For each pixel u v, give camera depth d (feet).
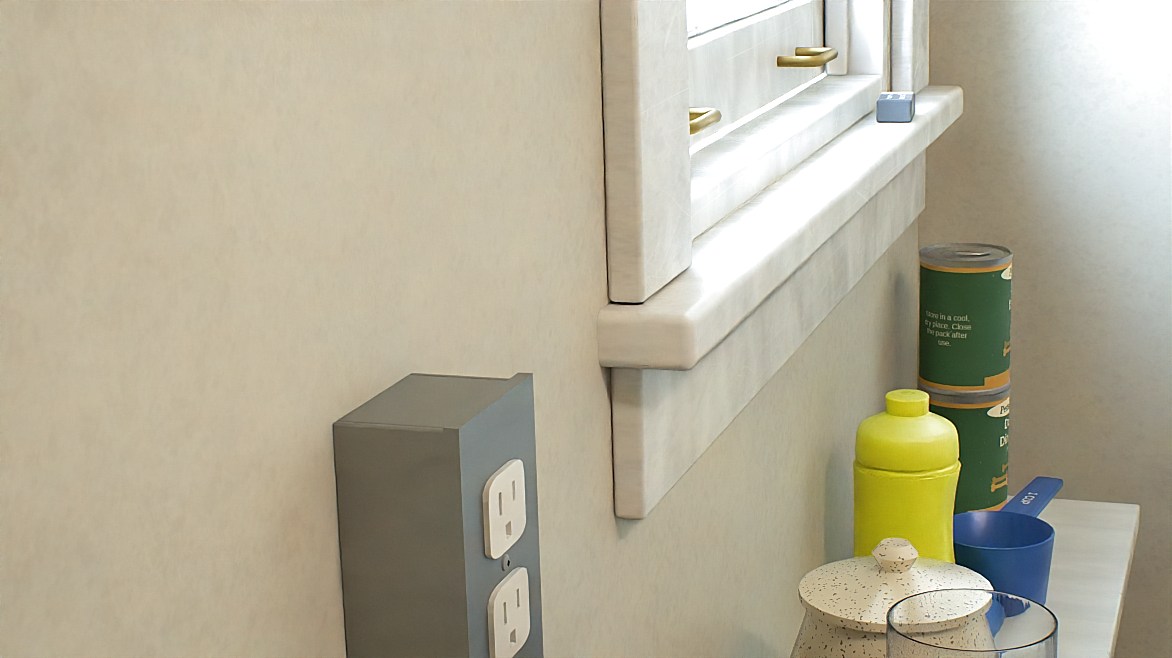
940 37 5.716
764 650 4.204
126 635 1.787
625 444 3.116
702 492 3.665
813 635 3.687
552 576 2.887
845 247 4.565
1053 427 5.870
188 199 1.856
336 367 2.173
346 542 2.195
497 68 2.589
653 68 3.044
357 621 2.213
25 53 1.602
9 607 1.615
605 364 3.047
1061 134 5.672
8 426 1.603
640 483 3.124
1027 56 5.652
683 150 3.223
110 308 1.738
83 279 1.696
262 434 2.017
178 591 1.871
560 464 2.898
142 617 1.812
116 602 1.769
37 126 1.622
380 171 2.259
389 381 2.309
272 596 2.054
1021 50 5.653
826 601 3.659
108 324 1.736
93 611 1.734
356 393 2.225
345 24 2.156
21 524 1.626
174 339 1.844
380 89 2.249
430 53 2.379
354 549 2.194
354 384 2.219
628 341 3.022
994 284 5.315
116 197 1.739
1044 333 5.816
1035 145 5.701
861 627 3.581
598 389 3.052
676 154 3.185
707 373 3.454
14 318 1.604
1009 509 5.036
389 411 2.204
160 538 1.836
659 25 3.064
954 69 5.724
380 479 2.164
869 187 4.291
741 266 3.322
